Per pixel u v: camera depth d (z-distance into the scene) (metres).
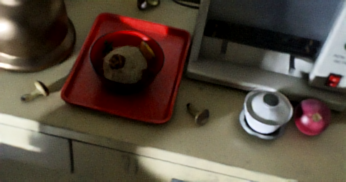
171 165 1.024
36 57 1.071
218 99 1.093
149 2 1.256
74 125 1.005
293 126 1.066
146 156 1.020
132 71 1.025
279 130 1.030
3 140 1.082
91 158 1.065
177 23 1.241
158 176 1.066
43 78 1.078
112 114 1.034
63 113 1.022
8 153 1.119
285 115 1.006
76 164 1.096
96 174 1.111
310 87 1.098
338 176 0.994
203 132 1.029
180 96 1.086
